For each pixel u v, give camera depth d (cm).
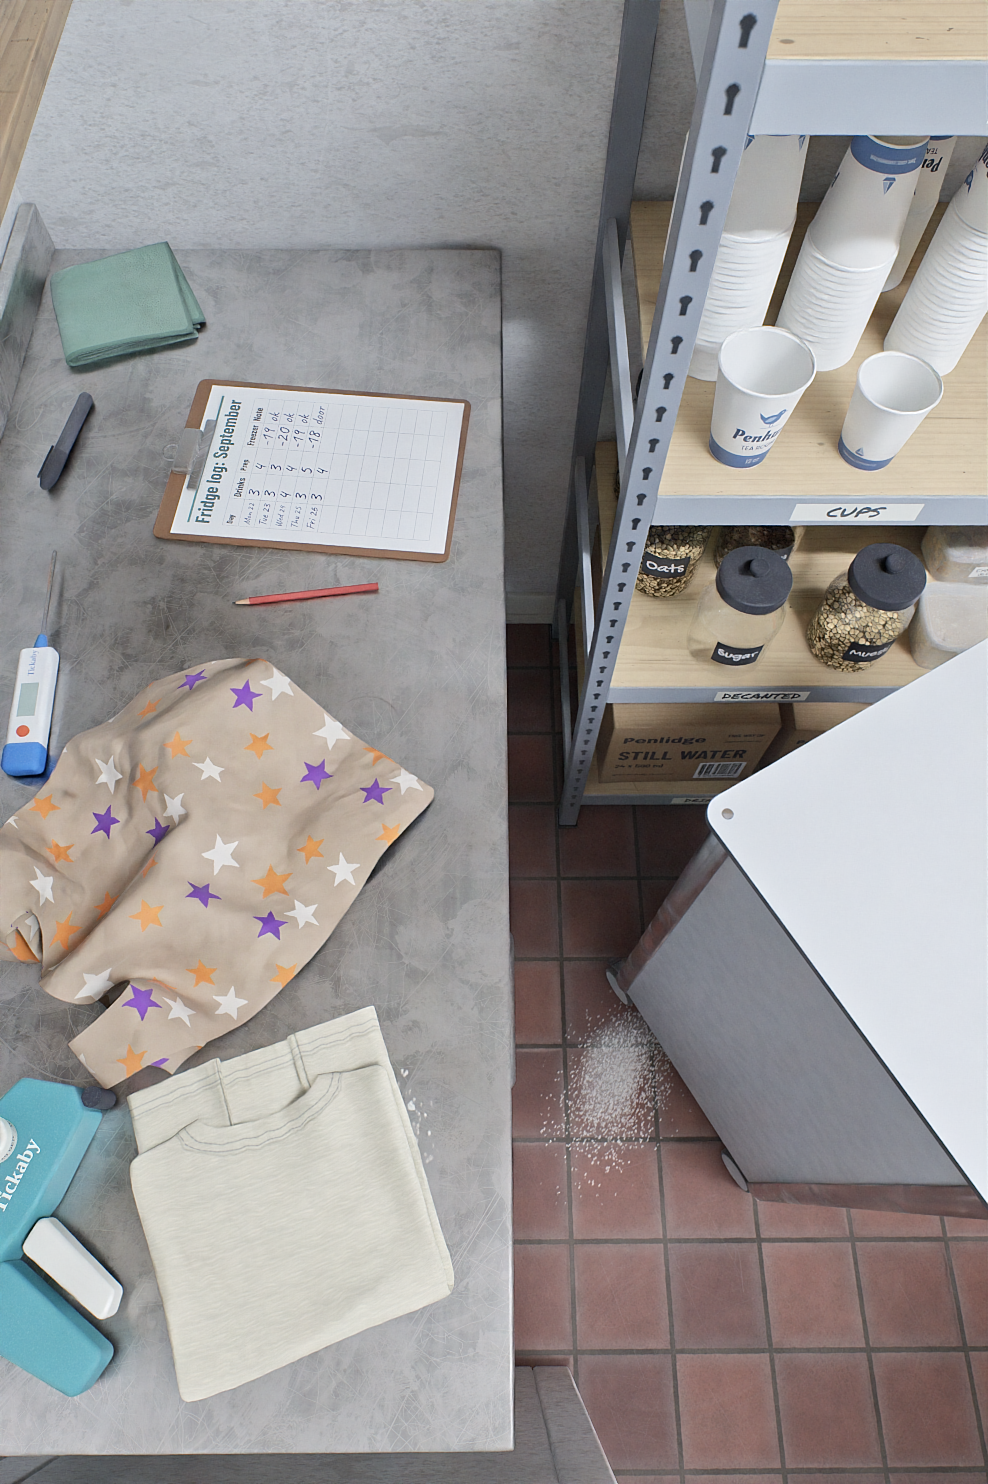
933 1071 78.7
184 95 103.3
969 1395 142.5
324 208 115.4
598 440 151.9
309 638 94.1
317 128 106.6
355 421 105.6
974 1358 144.5
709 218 66.1
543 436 151.0
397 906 82.7
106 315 110.9
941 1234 151.6
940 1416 141.4
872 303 94.2
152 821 82.9
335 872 83.0
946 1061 79.0
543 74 101.5
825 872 85.9
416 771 88.1
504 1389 67.8
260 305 113.7
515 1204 153.0
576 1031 164.5
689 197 64.6
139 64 100.4
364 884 83.5
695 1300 147.5
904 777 89.9
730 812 88.1
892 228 86.4
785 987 94.7
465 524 100.2
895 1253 150.5
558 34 98.0
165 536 98.9
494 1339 69.1
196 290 114.7
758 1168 137.4
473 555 98.5
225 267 116.4
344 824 83.8
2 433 104.6
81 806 85.9
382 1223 71.3
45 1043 77.6
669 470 94.5
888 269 91.1
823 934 83.5
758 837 87.2
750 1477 138.1
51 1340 65.7
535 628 199.0
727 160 62.3
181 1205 71.9
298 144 108.2
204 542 98.8
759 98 58.8
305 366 109.6
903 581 116.8
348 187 112.9
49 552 98.3
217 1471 90.6
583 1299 147.5
